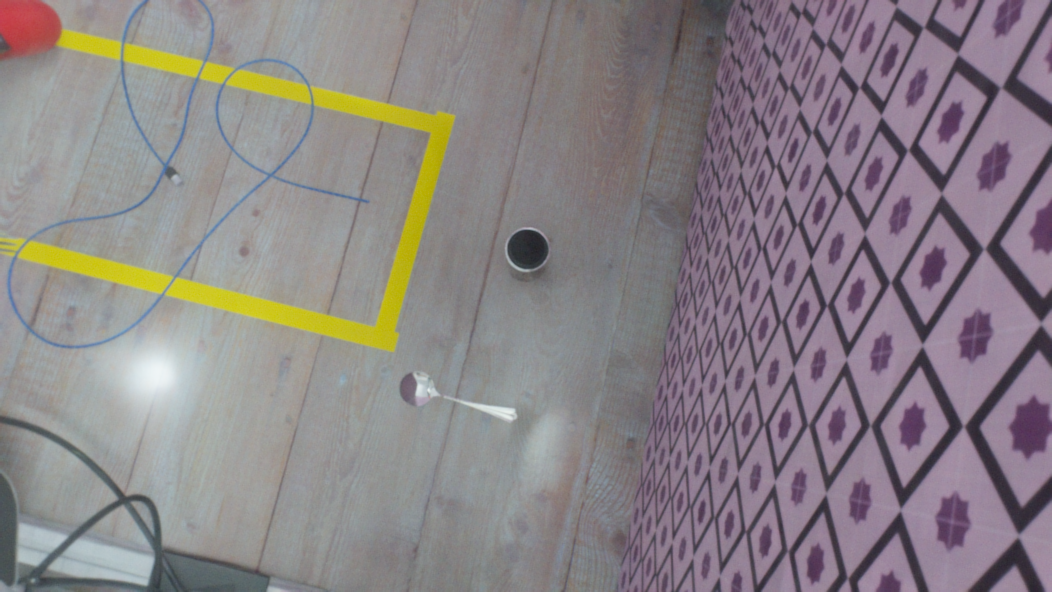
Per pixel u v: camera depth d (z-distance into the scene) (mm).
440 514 840
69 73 922
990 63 309
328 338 872
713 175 826
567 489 849
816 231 470
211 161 907
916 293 328
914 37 389
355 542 832
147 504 614
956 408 279
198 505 834
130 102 917
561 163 919
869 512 325
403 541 834
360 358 869
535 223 904
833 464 371
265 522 833
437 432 857
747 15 838
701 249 801
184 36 935
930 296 316
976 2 331
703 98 940
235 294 878
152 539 656
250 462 844
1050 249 246
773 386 483
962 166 313
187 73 926
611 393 870
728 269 667
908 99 380
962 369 281
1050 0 276
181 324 870
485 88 934
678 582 595
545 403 866
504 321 882
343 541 832
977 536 250
